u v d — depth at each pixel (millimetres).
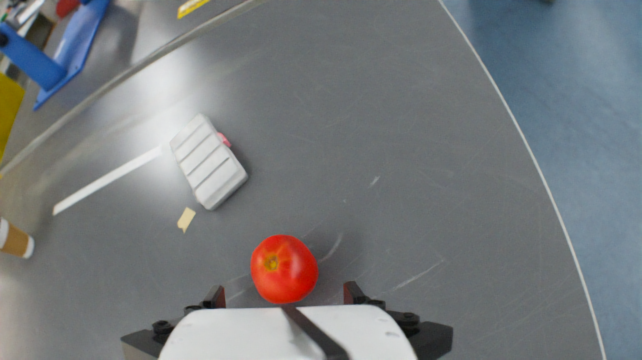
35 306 546
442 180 375
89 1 1110
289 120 483
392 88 445
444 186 372
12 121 1306
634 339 800
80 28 1007
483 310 308
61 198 634
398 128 419
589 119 1139
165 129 576
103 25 933
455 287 327
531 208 328
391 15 499
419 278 344
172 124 574
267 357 92
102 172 604
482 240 335
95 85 767
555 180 1116
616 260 927
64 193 636
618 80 1138
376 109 441
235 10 668
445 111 406
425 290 337
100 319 469
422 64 444
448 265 338
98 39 897
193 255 451
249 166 476
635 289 861
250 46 582
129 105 656
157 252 476
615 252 938
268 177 457
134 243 500
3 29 673
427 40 457
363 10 524
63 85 864
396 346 131
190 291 431
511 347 284
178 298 434
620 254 927
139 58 724
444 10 469
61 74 859
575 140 1135
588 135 1121
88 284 507
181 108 582
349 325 152
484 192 353
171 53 674
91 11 1038
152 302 446
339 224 398
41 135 813
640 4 1202
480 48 1439
